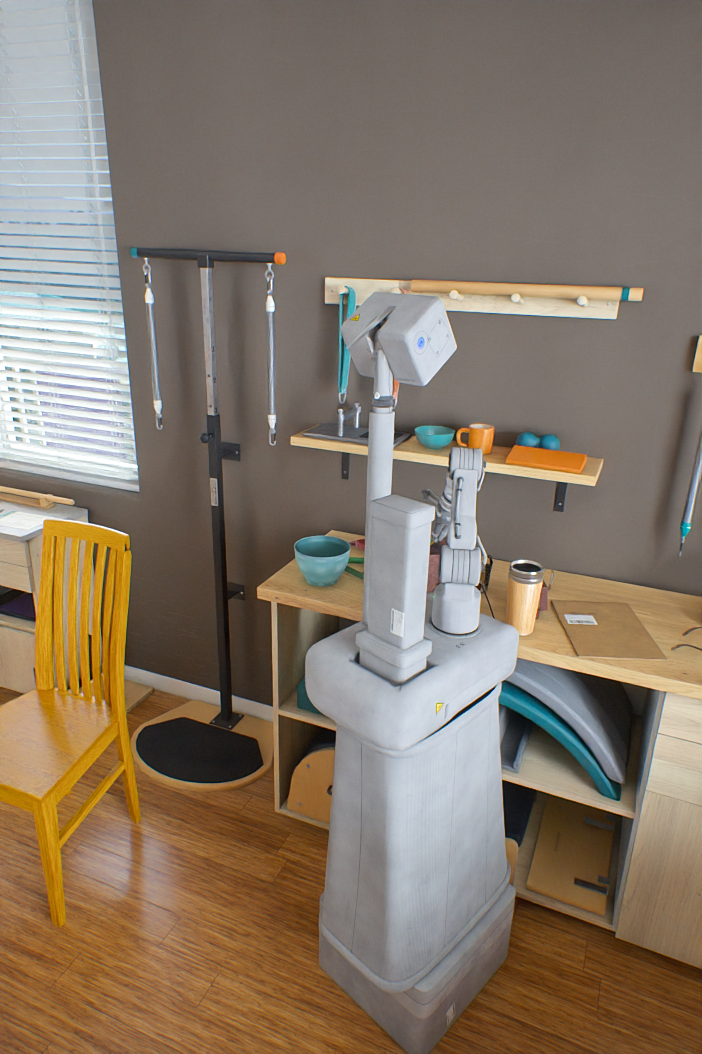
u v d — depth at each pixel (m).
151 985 1.849
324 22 1.954
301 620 2.248
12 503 2.902
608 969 1.927
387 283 2.097
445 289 2.007
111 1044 1.716
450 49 1.858
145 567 2.871
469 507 1.549
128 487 2.834
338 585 2.042
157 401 2.456
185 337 2.447
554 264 1.924
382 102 1.961
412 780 1.459
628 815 1.842
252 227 2.223
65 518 2.765
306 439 2.165
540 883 2.066
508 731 2.107
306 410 2.357
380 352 1.394
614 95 1.753
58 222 2.603
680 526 1.963
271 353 2.227
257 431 2.458
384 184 2.028
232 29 2.055
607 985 1.886
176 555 2.786
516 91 1.830
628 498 2.047
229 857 2.233
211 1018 1.776
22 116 2.519
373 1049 1.718
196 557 2.750
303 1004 1.813
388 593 1.391
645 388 1.936
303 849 2.270
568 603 1.967
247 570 2.674
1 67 2.467
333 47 1.965
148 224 2.361
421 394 2.185
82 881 2.140
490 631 1.600
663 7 1.666
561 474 1.899
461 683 1.496
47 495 2.854
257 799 2.468
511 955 1.954
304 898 2.101
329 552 2.112
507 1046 1.735
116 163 2.335
